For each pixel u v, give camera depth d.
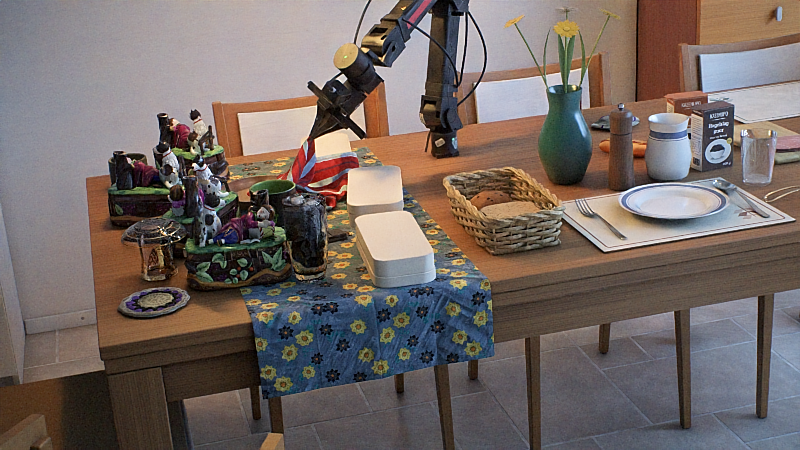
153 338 1.991
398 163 2.803
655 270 2.202
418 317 2.095
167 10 3.696
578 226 2.327
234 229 2.153
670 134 2.509
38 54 3.640
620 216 2.363
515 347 3.578
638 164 2.677
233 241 2.154
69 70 3.678
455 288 2.103
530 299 2.154
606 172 2.639
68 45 3.654
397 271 2.108
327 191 2.592
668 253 2.193
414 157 2.839
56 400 2.451
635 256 2.180
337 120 2.554
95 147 3.773
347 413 3.272
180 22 3.718
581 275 2.161
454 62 2.767
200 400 3.398
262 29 3.789
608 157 2.739
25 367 3.674
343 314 2.057
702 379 3.318
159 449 2.062
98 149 3.777
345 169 2.629
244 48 3.794
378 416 3.245
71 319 3.917
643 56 4.080
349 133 3.077
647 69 4.066
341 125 2.562
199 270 2.146
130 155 2.771
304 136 3.062
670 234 2.256
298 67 3.857
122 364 1.996
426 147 2.828
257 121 3.015
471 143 2.915
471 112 3.145
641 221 2.330
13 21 3.592
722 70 3.288
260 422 3.257
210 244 2.162
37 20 3.608
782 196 2.388
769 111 2.984
